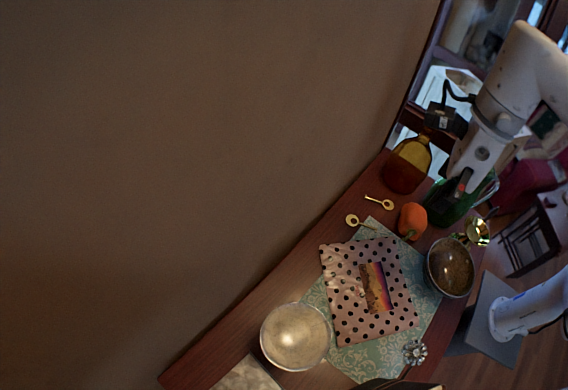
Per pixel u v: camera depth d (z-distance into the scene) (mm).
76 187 114
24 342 111
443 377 1052
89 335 184
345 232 616
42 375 138
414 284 544
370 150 706
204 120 169
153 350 335
